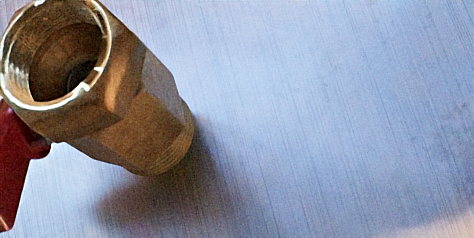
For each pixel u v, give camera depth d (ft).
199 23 0.584
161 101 0.467
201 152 0.549
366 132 0.522
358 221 0.504
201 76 0.569
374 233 0.499
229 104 0.556
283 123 0.540
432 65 0.525
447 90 0.517
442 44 0.528
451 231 0.486
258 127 0.544
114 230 0.547
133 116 0.450
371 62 0.538
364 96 0.531
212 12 0.584
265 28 0.568
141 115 0.456
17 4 0.638
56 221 0.562
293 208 0.519
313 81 0.544
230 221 0.527
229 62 0.566
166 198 0.545
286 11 0.568
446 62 0.523
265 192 0.527
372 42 0.542
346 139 0.525
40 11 0.426
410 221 0.495
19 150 0.465
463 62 0.520
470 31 0.526
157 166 0.529
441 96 0.516
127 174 0.559
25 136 0.467
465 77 0.516
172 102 0.494
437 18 0.535
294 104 0.543
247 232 0.522
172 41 0.585
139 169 0.506
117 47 0.403
